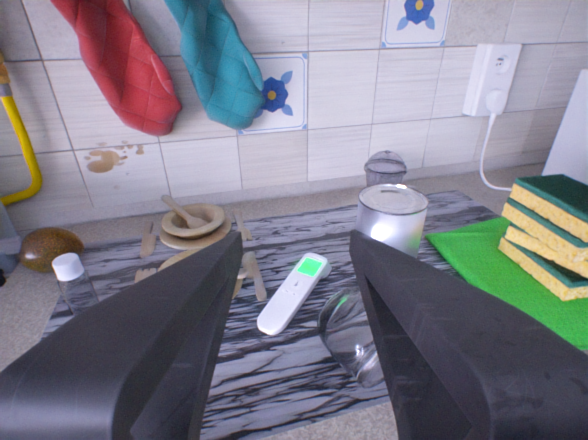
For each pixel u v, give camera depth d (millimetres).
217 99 623
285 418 354
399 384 86
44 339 60
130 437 54
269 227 680
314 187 809
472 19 724
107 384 51
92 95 607
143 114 602
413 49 721
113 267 574
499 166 928
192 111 664
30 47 552
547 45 802
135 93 591
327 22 652
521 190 510
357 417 355
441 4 692
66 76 584
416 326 72
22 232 688
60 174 655
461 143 871
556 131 937
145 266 576
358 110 754
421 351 71
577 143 737
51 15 540
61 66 575
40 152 629
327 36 664
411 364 90
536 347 57
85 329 63
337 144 780
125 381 52
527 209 499
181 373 89
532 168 933
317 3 632
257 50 643
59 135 623
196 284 81
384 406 365
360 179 836
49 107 599
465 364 55
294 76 683
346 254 599
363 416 356
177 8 511
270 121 714
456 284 79
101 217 706
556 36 797
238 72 608
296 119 726
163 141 676
